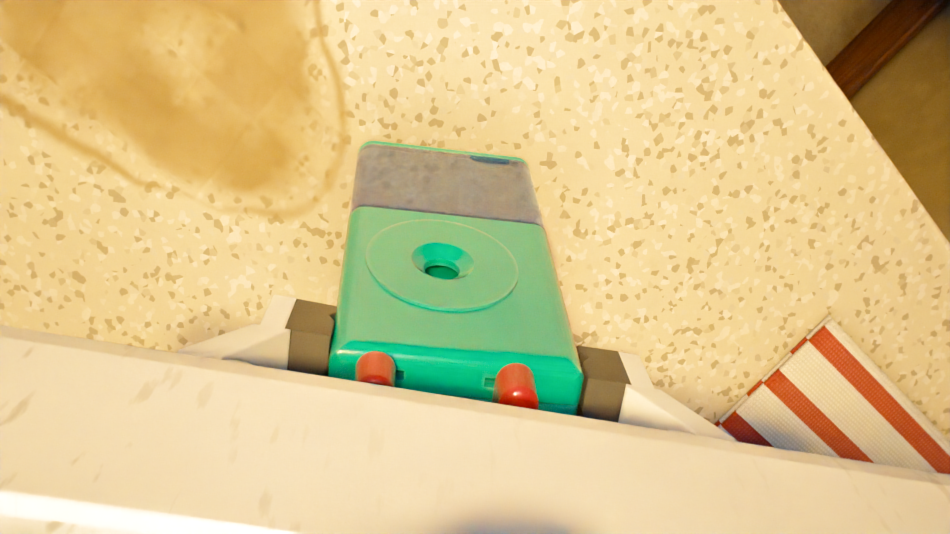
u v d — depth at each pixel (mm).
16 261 253
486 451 122
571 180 254
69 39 226
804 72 244
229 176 245
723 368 288
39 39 225
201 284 261
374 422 123
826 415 295
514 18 232
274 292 263
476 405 133
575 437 129
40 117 235
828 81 246
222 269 259
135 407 115
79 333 265
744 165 256
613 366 177
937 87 1028
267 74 233
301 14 228
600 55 238
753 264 271
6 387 114
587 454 126
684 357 285
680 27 236
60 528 97
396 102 240
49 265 254
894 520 125
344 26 230
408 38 232
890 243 271
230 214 251
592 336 279
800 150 255
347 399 127
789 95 247
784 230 267
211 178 245
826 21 1182
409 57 235
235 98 236
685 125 249
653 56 239
